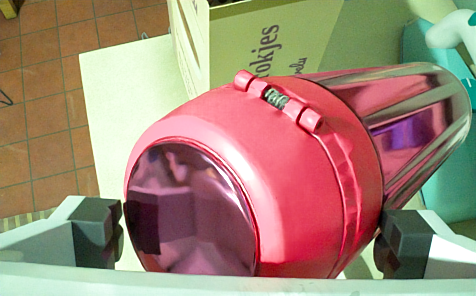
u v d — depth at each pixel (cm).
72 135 141.7
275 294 6.3
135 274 6.8
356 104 12.3
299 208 8.9
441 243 9.9
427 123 16.3
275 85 11.1
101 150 48.6
